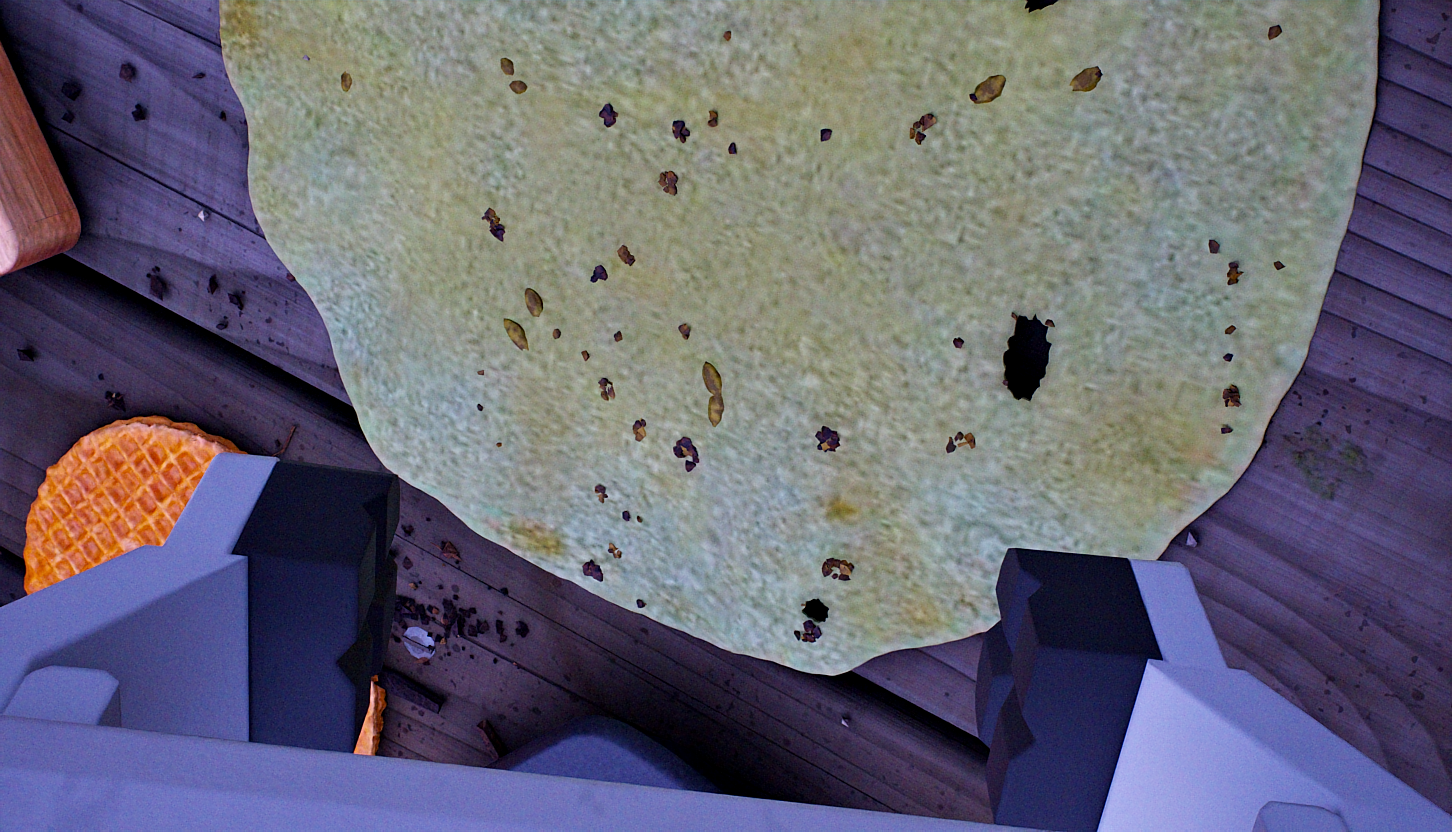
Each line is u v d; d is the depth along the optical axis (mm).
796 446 292
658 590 322
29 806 90
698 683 328
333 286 330
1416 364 250
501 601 341
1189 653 132
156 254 348
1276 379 259
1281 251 252
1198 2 242
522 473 322
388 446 330
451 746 362
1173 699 129
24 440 385
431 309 317
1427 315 247
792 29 269
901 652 306
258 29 315
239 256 338
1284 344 256
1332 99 240
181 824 90
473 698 354
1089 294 262
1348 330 252
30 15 339
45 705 109
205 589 126
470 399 318
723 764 332
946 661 302
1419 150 239
